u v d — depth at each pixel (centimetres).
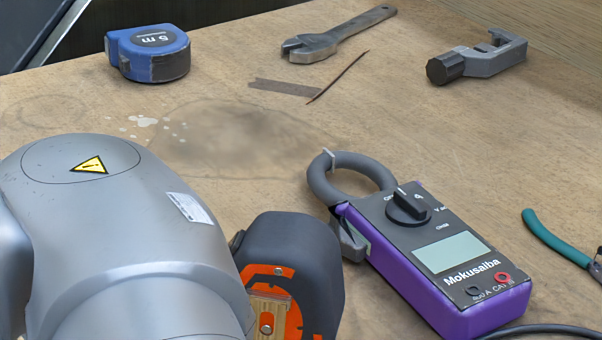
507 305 43.1
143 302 20.7
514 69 76.5
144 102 77.0
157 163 28.4
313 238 40.2
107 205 24.7
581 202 54.5
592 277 46.6
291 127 70.3
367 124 69.5
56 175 26.8
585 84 71.7
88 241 23.2
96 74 83.6
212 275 22.1
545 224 52.9
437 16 91.0
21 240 25.5
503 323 43.6
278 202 59.8
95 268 21.9
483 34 85.1
